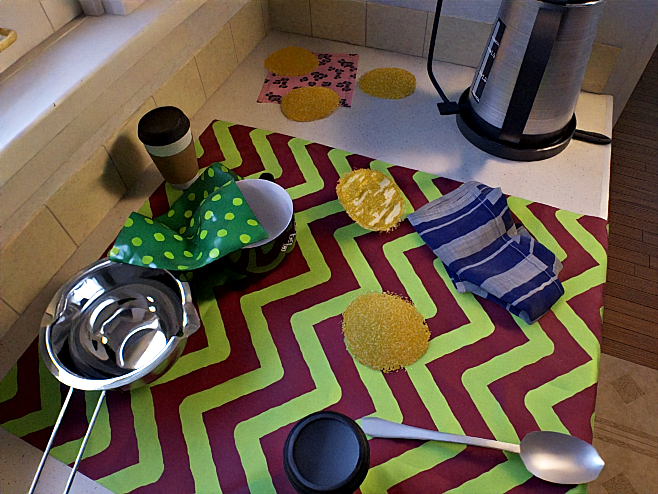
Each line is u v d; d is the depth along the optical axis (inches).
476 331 20.02
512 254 21.72
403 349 19.23
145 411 18.41
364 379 18.94
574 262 21.90
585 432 17.20
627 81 28.44
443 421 17.82
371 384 18.80
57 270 22.57
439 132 27.80
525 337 19.72
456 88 30.35
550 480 15.99
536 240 22.72
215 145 27.74
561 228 23.15
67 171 21.73
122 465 17.19
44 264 21.70
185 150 23.36
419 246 22.81
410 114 28.89
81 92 18.38
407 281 21.65
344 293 21.38
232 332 20.39
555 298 20.18
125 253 18.18
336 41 34.25
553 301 20.13
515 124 22.18
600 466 16.09
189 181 25.17
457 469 16.74
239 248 18.87
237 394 18.73
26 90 18.00
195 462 17.21
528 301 19.69
